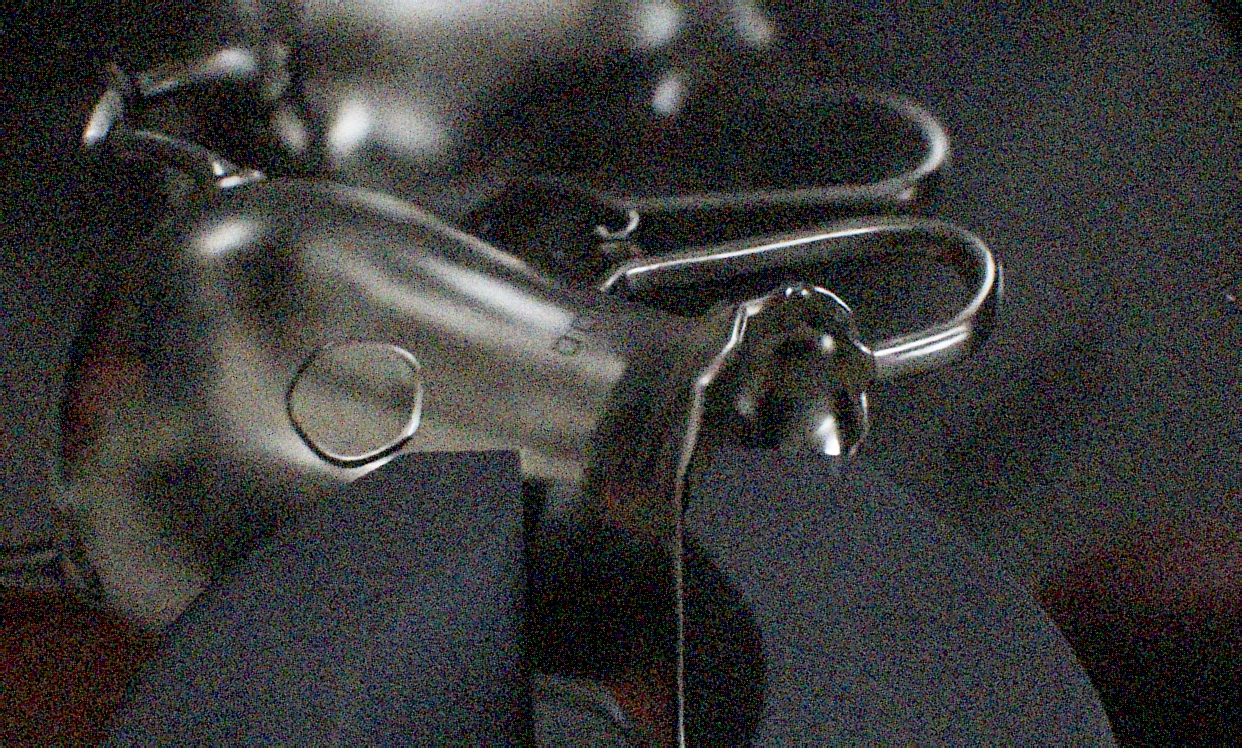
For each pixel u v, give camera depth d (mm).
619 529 180
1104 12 232
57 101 230
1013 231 253
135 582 200
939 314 261
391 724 136
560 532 185
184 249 201
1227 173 249
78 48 226
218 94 231
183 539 194
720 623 144
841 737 119
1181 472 284
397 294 196
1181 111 242
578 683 192
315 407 190
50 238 243
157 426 193
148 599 200
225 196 210
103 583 203
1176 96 241
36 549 205
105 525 198
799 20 230
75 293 249
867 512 157
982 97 239
